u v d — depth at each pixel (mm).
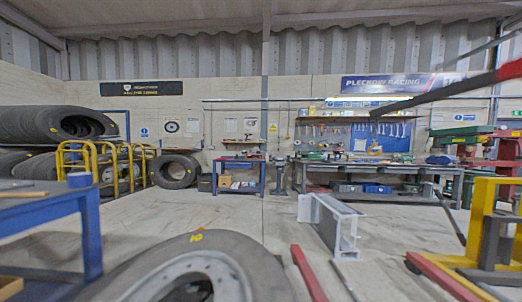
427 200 1781
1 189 560
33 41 2418
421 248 1069
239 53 2549
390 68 2429
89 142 1699
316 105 2446
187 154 2608
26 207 471
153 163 2399
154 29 2411
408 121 2352
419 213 1657
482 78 367
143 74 2679
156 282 554
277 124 2516
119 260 921
